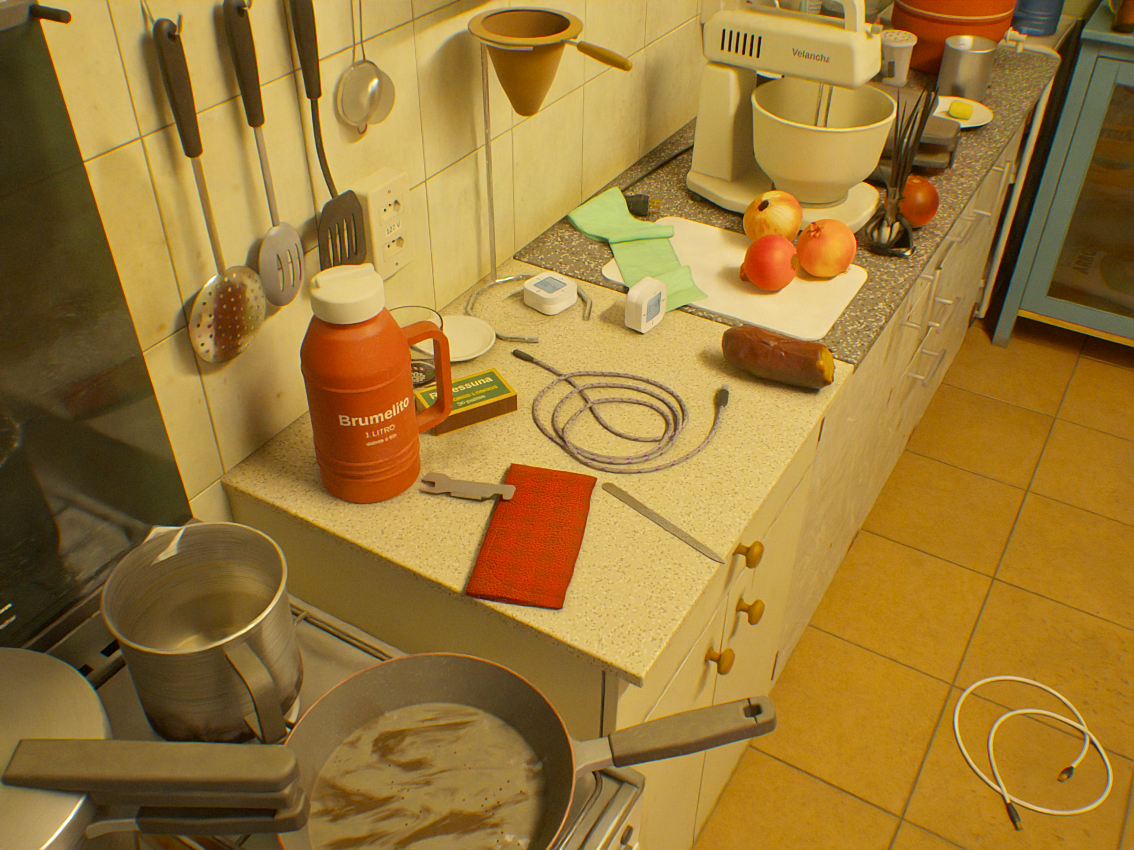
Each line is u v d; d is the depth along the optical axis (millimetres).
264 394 1217
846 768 1899
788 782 1876
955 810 1836
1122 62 2452
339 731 915
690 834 1608
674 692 1225
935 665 2086
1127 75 2460
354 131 1205
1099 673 2074
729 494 1186
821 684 2046
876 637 2140
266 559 944
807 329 1448
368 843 843
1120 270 2873
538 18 1294
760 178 1760
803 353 1316
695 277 1556
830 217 1651
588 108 1664
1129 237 3004
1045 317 2867
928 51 2222
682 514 1159
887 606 2207
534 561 1090
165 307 1048
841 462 1758
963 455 2600
